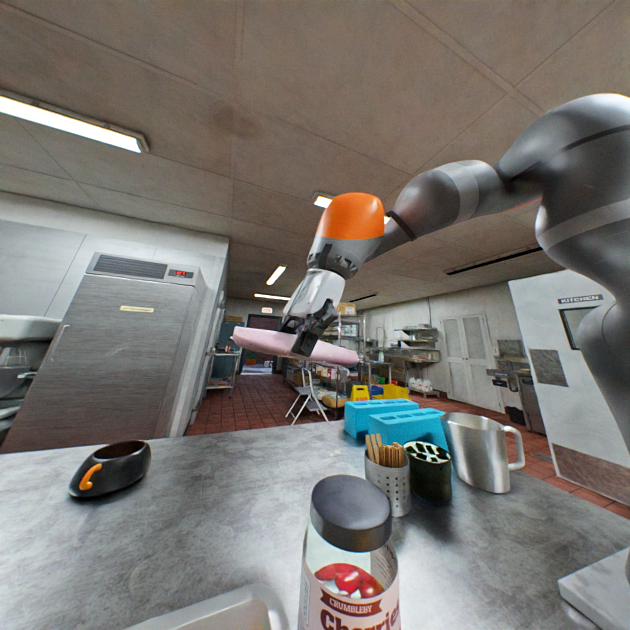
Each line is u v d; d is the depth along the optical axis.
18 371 1.374
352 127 1.224
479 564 0.286
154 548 0.287
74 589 0.238
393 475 0.375
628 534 0.345
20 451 1.160
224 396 3.703
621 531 0.350
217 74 1.006
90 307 1.443
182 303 1.660
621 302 0.278
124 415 1.356
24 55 0.969
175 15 0.826
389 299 5.821
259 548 0.294
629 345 0.269
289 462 0.504
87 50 0.941
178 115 1.202
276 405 3.339
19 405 1.422
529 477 0.488
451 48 0.879
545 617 0.232
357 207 0.369
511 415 3.084
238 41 0.888
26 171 1.681
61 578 0.247
